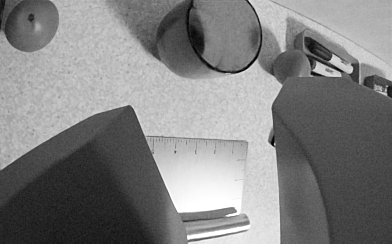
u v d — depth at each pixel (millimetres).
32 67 207
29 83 207
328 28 420
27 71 204
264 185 358
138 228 59
